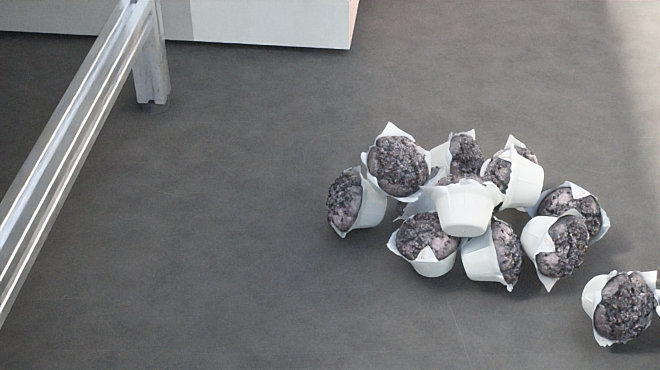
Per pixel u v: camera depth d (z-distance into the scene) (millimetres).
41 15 1866
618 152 1614
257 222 1465
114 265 1388
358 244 1428
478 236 1315
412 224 1333
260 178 1551
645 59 1853
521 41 1903
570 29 1943
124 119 1679
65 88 1756
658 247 1428
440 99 1737
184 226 1457
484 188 1261
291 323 1301
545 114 1702
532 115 1699
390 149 1347
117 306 1323
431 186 1382
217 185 1536
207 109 1706
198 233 1444
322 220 1470
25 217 1123
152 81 1653
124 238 1434
